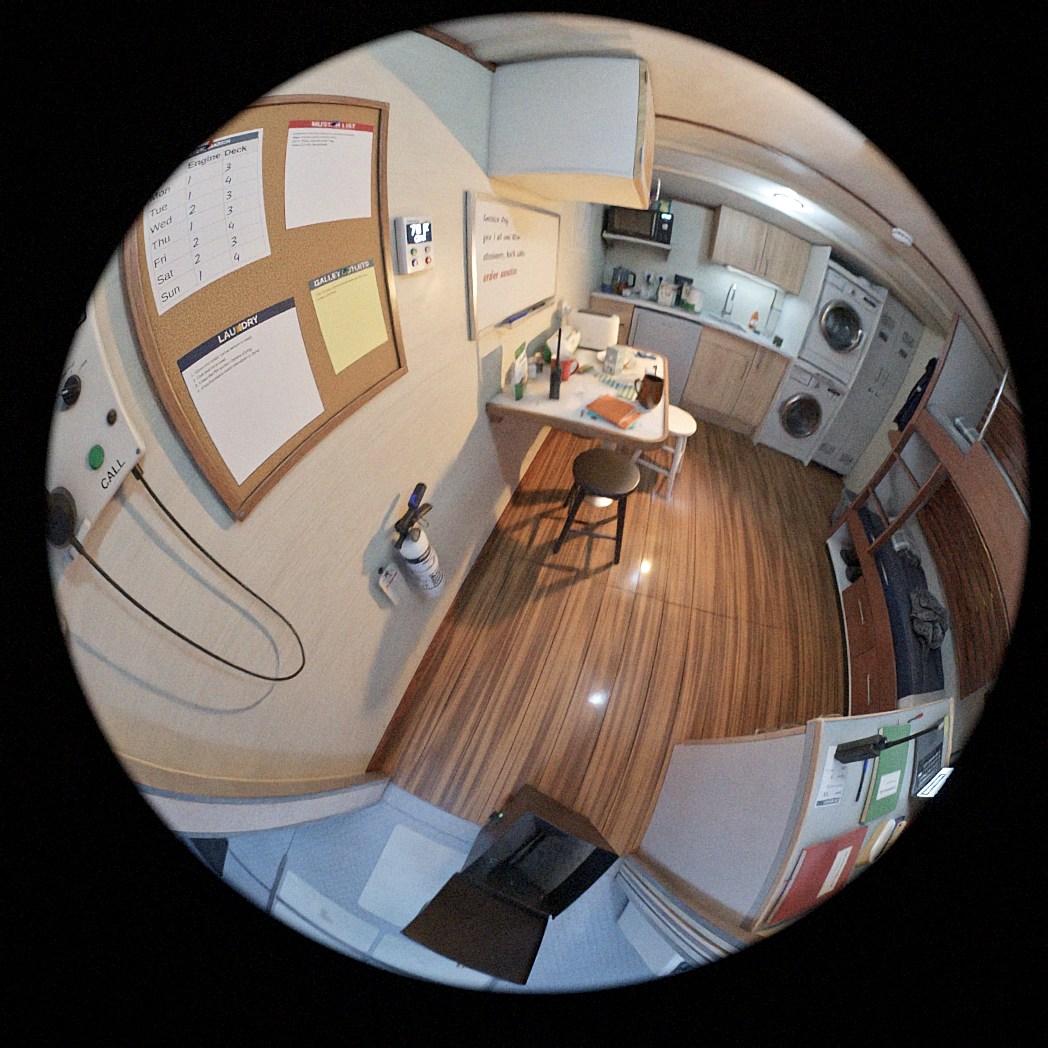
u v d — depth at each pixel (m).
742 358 1.896
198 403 0.188
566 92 0.224
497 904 0.259
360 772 0.672
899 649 0.592
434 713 0.964
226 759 0.199
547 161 0.416
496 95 0.247
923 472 0.812
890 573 0.861
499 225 0.627
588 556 1.497
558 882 0.385
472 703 1.009
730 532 1.622
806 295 1.332
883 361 1.167
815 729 0.321
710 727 0.914
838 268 0.929
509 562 1.457
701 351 2.014
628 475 1.241
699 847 0.358
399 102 0.138
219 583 0.268
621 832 0.637
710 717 0.945
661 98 0.238
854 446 1.808
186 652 0.191
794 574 1.411
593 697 1.044
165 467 0.165
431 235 0.431
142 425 0.118
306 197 0.173
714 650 1.156
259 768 0.274
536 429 1.735
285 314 0.262
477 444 1.057
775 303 1.778
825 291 1.145
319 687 0.507
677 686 1.057
